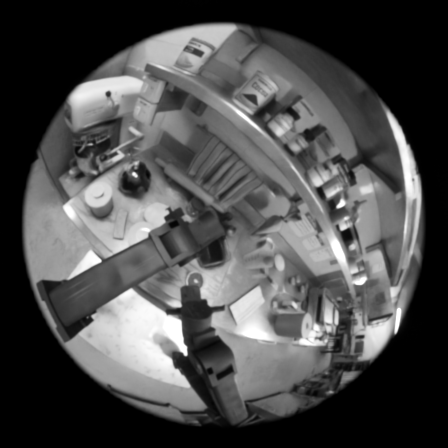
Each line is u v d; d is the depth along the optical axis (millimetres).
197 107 501
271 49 191
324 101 286
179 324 482
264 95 243
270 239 904
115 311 349
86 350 392
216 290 549
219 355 160
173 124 603
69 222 753
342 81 115
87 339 206
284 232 889
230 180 686
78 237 793
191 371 270
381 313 466
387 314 398
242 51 221
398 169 129
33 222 397
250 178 634
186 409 486
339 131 343
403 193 143
